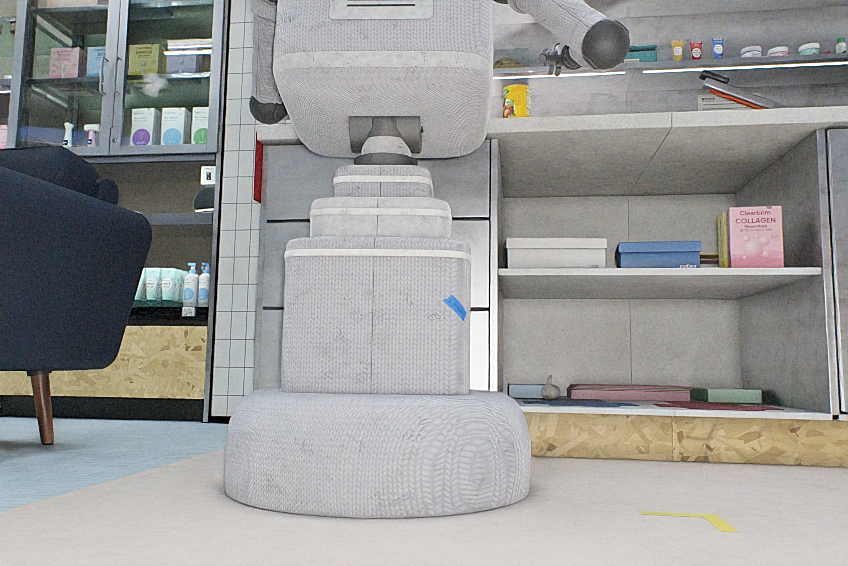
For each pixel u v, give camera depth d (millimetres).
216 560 834
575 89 2527
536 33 2615
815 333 1789
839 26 2469
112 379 2708
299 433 1107
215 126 2749
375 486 1069
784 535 1006
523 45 2616
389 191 1318
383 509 1067
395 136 1380
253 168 2729
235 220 2714
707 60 2305
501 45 2628
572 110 2563
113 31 2854
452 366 1208
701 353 2406
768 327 2124
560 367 2465
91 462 1607
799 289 1890
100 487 1296
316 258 1231
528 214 2542
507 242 1902
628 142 1910
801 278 1831
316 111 1372
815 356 1790
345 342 1211
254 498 1136
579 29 1380
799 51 2322
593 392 2226
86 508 1114
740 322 2391
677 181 2303
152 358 2696
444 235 1283
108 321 1897
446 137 1459
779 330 2035
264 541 924
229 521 1036
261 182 1993
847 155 1749
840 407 1834
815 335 1789
